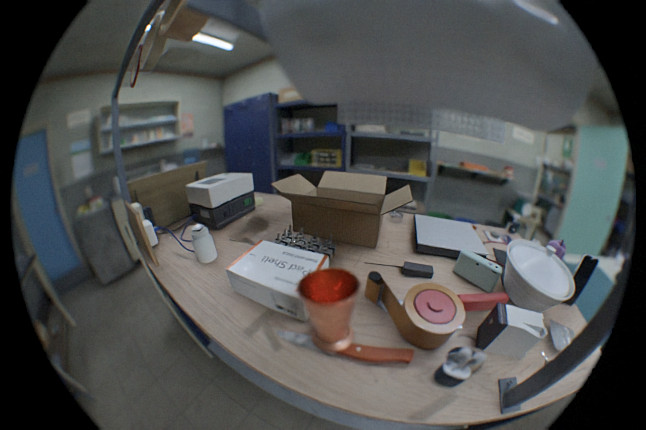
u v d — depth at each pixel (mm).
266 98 1818
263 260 330
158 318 878
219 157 2928
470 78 87
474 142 1471
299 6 80
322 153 2011
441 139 1637
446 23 59
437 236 449
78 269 733
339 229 497
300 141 2336
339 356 206
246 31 118
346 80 137
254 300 302
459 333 204
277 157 2197
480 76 80
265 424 432
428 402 116
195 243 372
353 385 161
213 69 2070
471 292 282
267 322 260
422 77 200
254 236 536
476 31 52
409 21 69
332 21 86
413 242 495
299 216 537
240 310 277
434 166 1446
